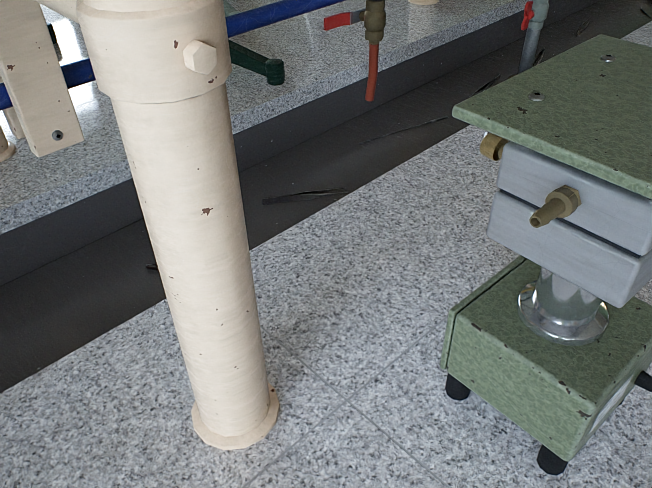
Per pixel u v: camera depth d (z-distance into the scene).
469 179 0.697
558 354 0.365
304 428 0.435
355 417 0.441
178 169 0.275
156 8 0.228
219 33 0.252
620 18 1.430
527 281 0.418
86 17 0.233
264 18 0.631
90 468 0.414
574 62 0.327
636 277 0.288
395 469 0.407
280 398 0.457
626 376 0.359
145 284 0.712
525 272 0.425
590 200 0.285
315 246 0.604
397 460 0.413
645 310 0.392
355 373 0.474
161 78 0.242
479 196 0.668
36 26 0.455
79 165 0.747
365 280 0.561
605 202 0.280
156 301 0.688
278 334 0.510
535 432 0.384
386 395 0.456
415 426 0.434
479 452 0.416
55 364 0.490
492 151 0.330
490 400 0.407
